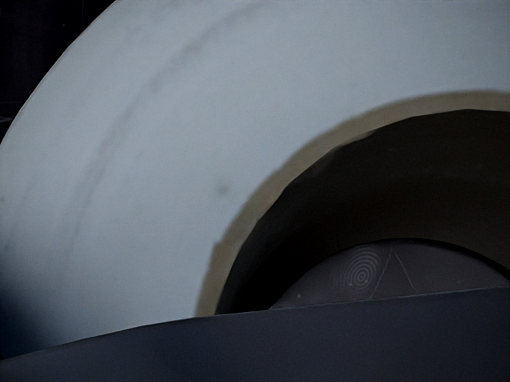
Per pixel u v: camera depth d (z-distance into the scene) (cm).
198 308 16.5
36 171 17.0
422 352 7.8
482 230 24.8
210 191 16.8
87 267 16.6
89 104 17.2
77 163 17.0
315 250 25.0
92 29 17.5
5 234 16.8
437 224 25.3
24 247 16.7
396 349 8.0
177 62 17.3
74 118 17.2
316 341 8.8
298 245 22.7
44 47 28.6
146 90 17.2
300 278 27.3
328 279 27.2
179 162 16.9
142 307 16.5
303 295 27.2
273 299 26.4
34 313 16.5
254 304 23.4
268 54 17.3
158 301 16.5
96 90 17.2
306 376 9.0
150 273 16.6
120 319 16.4
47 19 28.7
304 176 17.2
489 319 7.2
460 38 17.3
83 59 17.4
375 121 17.0
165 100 17.2
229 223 16.7
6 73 28.5
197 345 10.3
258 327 9.4
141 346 11.0
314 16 17.4
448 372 7.6
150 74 17.3
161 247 16.7
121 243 16.7
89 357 11.4
